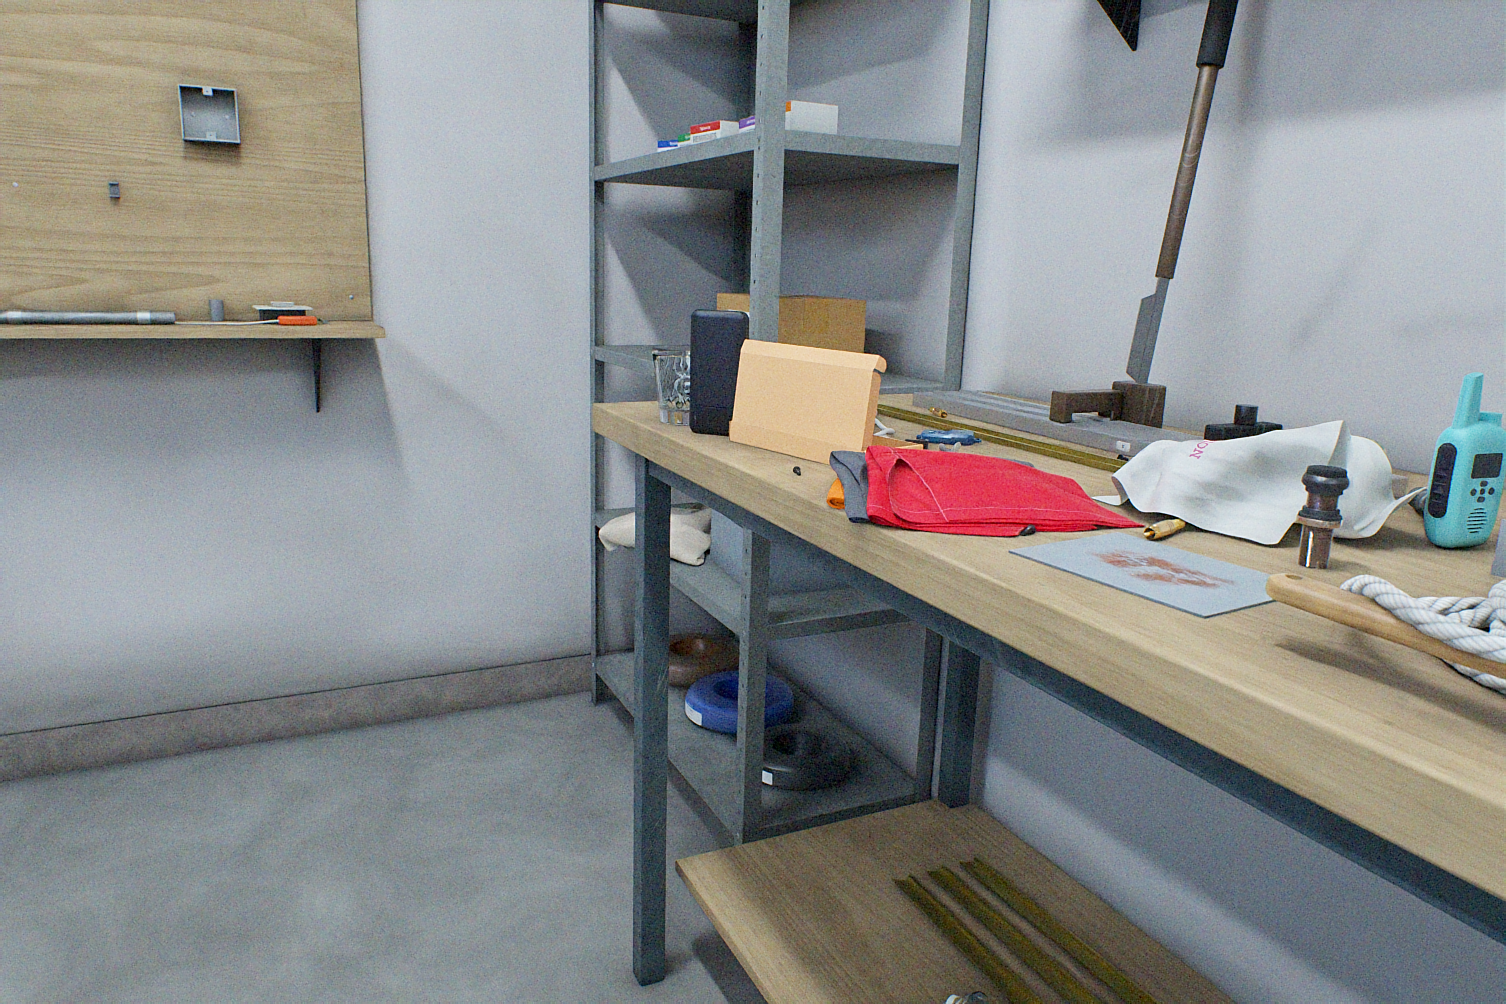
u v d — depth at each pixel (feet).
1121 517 2.807
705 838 6.638
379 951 5.465
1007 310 5.595
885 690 6.975
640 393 8.510
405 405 7.719
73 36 6.340
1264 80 4.115
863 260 6.854
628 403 4.790
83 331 6.054
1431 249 3.583
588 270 8.107
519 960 5.430
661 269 8.366
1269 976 4.382
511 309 7.911
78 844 6.350
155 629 7.298
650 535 4.753
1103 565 2.337
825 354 3.468
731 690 7.719
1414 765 1.433
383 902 5.879
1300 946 4.238
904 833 5.660
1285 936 4.298
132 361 6.896
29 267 6.486
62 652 7.076
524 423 8.141
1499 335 3.407
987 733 6.006
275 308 6.758
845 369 3.379
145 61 6.524
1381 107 3.705
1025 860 5.437
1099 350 5.011
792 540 3.454
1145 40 4.633
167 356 6.979
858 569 3.083
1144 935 4.849
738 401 3.810
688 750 6.971
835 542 2.833
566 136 7.819
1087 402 4.154
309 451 7.495
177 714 7.454
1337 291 3.901
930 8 6.021
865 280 6.849
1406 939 3.832
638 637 4.912
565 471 8.370
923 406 4.950
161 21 6.517
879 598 2.989
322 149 7.060
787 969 4.536
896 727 6.883
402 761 7.518
